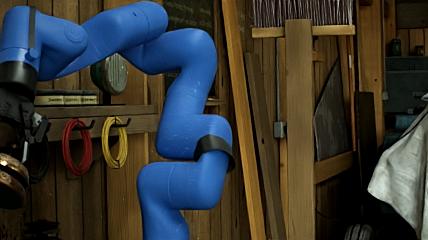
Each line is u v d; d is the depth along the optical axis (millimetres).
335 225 6381
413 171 4198
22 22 1536
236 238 4012
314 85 5706
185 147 1797
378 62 7363
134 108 2341
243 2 4163
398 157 4230
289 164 2408
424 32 8413
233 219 3970
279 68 4767
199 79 1865
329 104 5940
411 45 8454
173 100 1851
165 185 1753
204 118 1798
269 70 4605
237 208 4031
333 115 6033
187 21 3400
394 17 8445
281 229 4198
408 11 8440
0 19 2129
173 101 1849
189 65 1858
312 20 2445
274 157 4275
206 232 3610
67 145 1906
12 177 1378
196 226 3491
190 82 1861
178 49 1852
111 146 2421
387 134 6063
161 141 1820
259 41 4432
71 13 2492
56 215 2399
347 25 2398
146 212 1775
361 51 6630
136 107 2354
